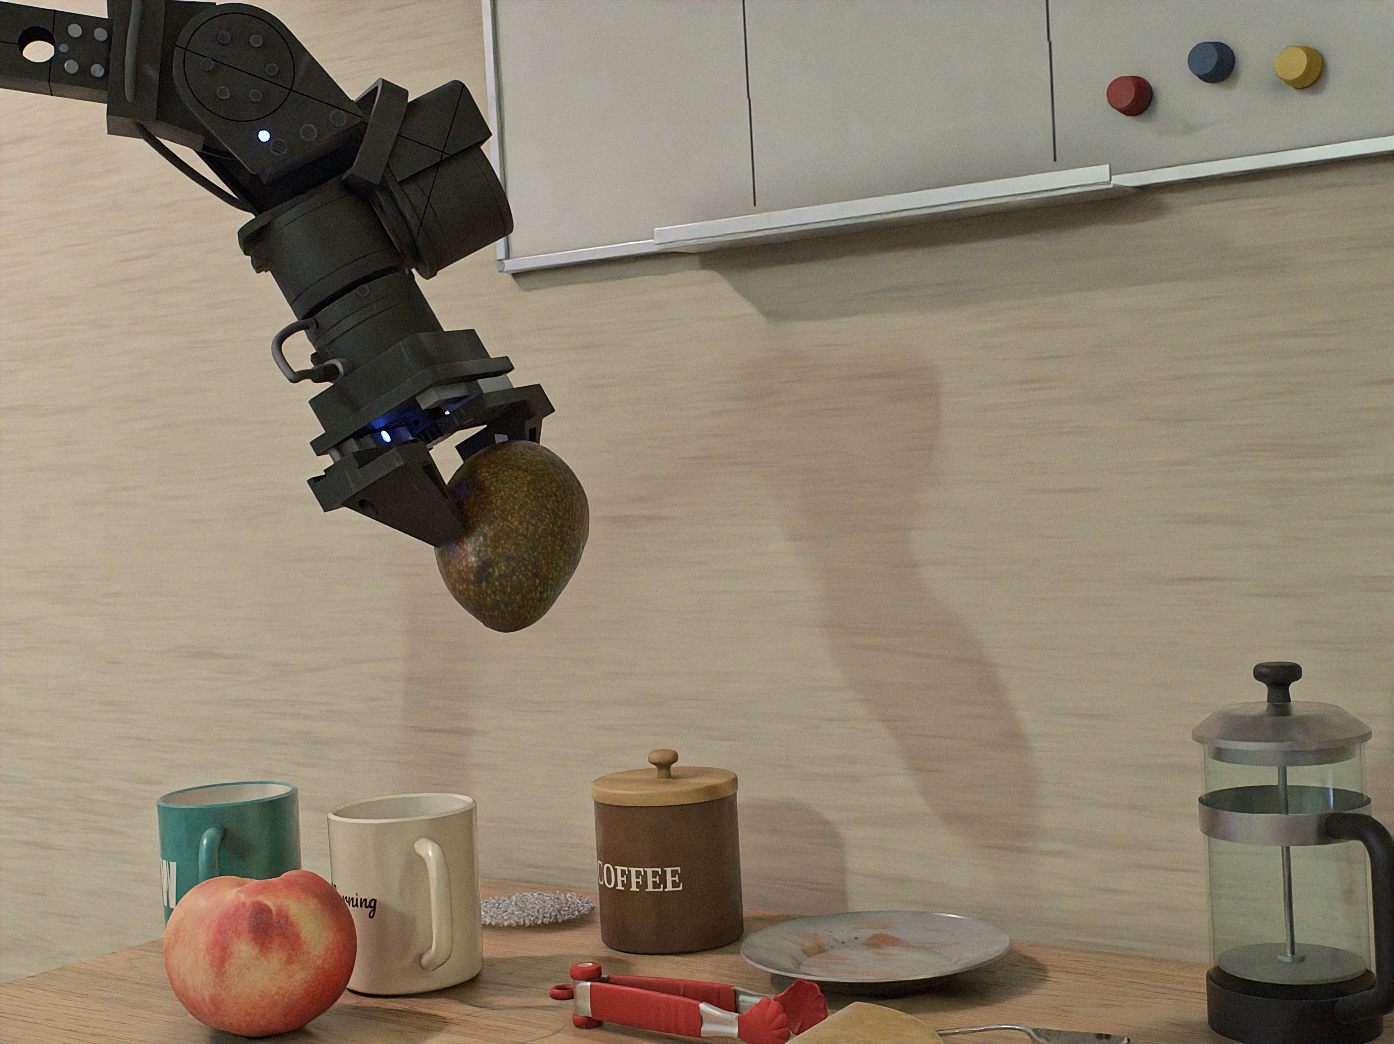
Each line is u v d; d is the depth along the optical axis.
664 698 1.262
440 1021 0.994
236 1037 0.987
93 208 1.581
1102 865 1.085
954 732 1.135
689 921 1.101
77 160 1.589
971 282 1.111
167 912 1.138
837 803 1.187
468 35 1.328
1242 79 1.003
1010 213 1.094
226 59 0.870
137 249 1.551
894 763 1.161
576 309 1.286
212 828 1.104
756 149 1.184
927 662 1.143
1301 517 1.006
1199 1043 0.895
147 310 1.548
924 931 1.079
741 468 1.214
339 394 0.878
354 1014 1.016
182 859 1.123
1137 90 1.020
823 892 1.197
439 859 1.015
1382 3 0.960
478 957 1.071
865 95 1.136
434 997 1.040
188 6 0.880
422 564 1.385
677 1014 0.927
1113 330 1.061
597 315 1.276
